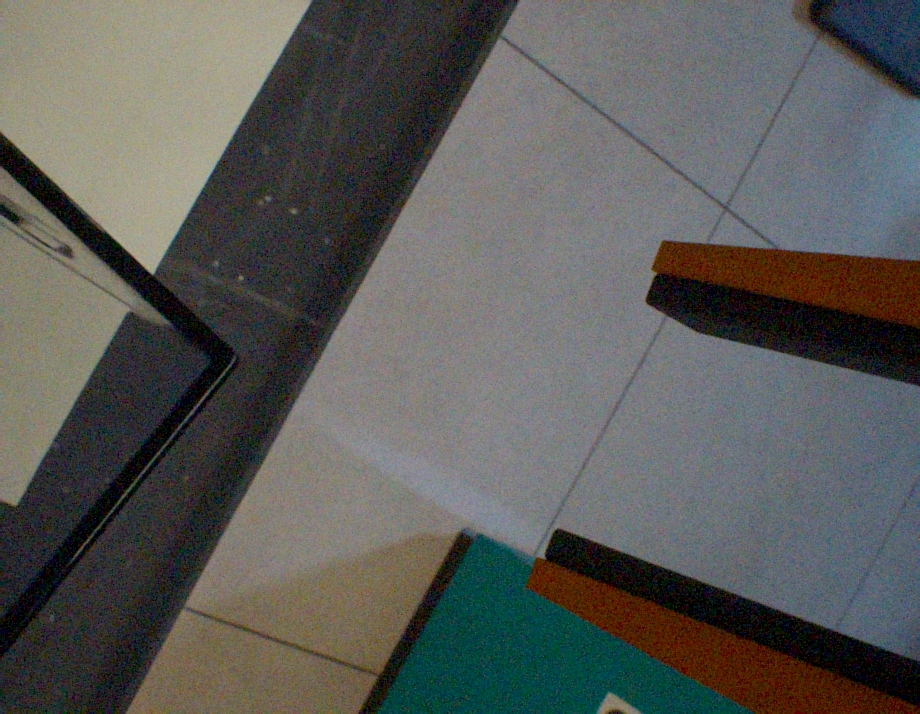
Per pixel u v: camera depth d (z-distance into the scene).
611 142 1.812
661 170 1.870
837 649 0.090
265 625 1.747
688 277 0.105
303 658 1.793
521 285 1.803
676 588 0.098
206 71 0.300
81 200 0.294
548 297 1.832
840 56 1.985
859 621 2.399
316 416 1.698
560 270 1.829
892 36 1.982
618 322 1.907
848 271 0.096
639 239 1.885
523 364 1.842
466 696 1.770
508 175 1.743
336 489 1.744
